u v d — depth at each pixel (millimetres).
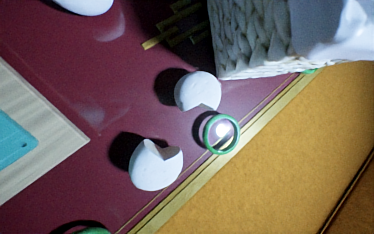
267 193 455
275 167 464
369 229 488
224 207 399
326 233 542
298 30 75
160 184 136
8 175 119
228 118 192
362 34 61
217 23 163
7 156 115
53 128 128
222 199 396
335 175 587
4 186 118
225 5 143
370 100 667
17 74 123
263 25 102
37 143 124
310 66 161
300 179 510
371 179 595
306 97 506
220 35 168
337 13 60
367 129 668
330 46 68
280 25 85
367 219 509
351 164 629
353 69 607
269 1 94
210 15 175
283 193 482
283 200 483
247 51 126
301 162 508
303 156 511
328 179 570
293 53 83
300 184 511
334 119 569
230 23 143
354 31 60
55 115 128
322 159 551
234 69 146
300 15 73
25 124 122
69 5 120
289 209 495
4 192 119
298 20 74
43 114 126
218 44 167
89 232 142
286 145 478
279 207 477
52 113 128
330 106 557
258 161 437
